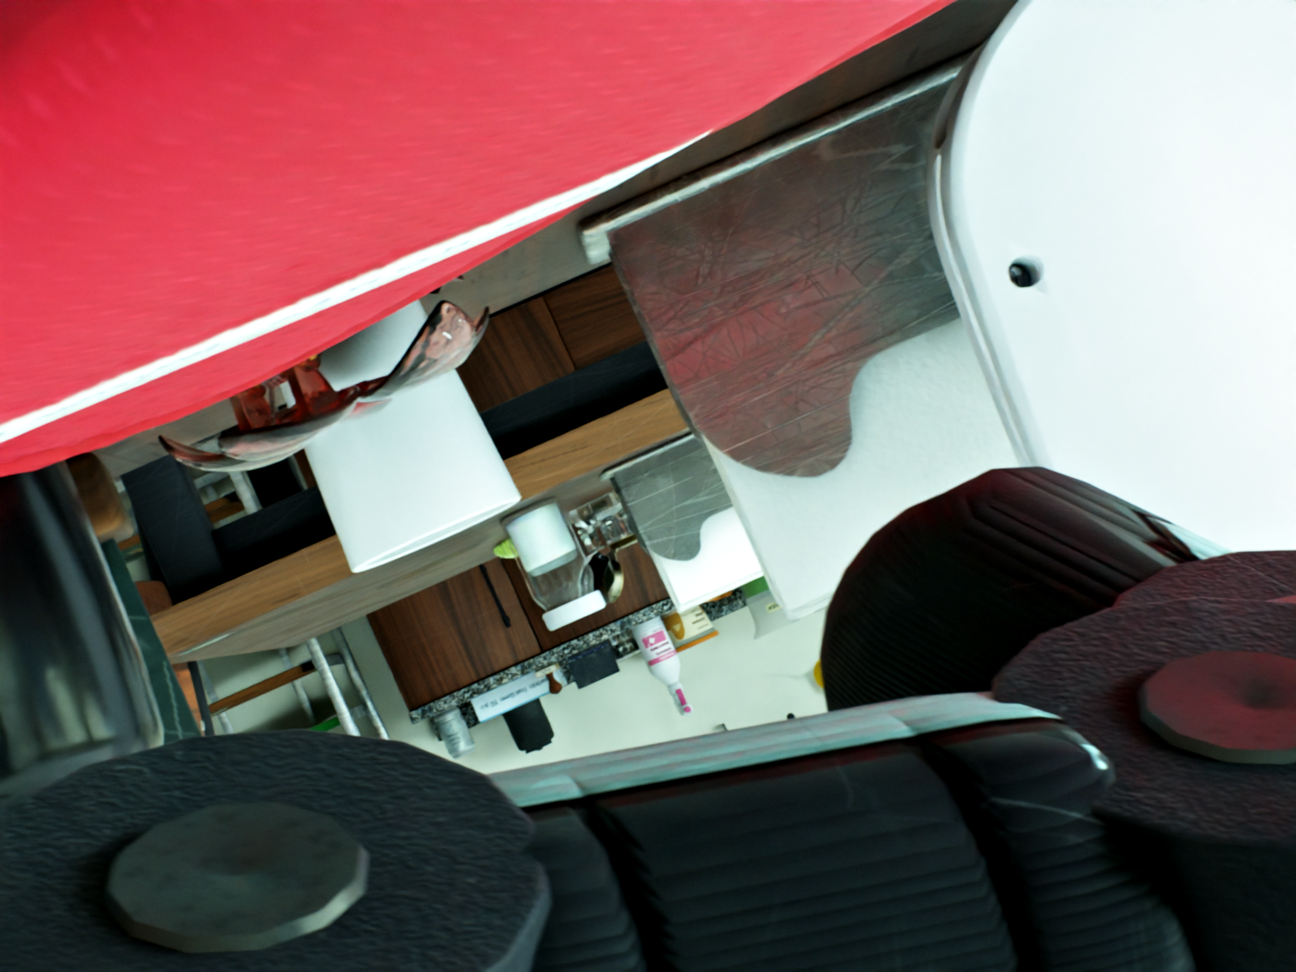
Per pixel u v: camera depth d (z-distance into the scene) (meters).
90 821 0.105
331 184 0.299
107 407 0.377
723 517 1.913
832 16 0.327
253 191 0.290
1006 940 0.103
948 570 0.160
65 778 0.108
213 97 0.263
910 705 0.114
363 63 0.266
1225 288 0.546
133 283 0.306
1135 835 0.105
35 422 0.354
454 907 0.099
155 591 2.364
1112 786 0.107
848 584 0.167
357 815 0.105
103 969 0.096
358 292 0.368
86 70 0.259
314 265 0.339
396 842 0.103
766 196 0.680
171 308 0.326
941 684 0.157
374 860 0.102
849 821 0.104
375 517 0.635
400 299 0.401
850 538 0.685
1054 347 0.553
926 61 0.664
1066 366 0.553
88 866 0.102
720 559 1.910
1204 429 0.547
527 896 0.099
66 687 0.406
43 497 0.415
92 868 0.102
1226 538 0.547
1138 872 0.105
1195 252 0.546
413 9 0.258
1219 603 0.121
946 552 0.161
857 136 0.680
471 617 6.333
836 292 0.679
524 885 0.100
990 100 0.552
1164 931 0.104
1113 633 0.119
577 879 0.101
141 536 2.440
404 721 6.807
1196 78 0.548
